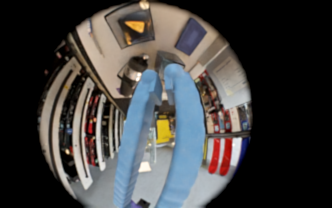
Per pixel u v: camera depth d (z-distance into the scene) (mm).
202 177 495
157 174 1196
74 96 576
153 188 691
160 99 87
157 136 4692
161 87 91
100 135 1220
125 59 150
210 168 212
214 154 253
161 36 75
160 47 110
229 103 52
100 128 1319
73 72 352
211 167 209
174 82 57
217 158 200
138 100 74
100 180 681
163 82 265
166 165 1598
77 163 348
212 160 245
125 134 67
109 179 832
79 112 626
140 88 81
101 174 912
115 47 99
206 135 399
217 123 305
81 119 633
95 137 1113
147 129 76
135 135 60
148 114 76
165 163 1745
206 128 447
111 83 260
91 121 1171
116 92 349
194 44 63
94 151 1077
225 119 217
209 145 1593
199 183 393
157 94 74
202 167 807
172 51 117
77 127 560
